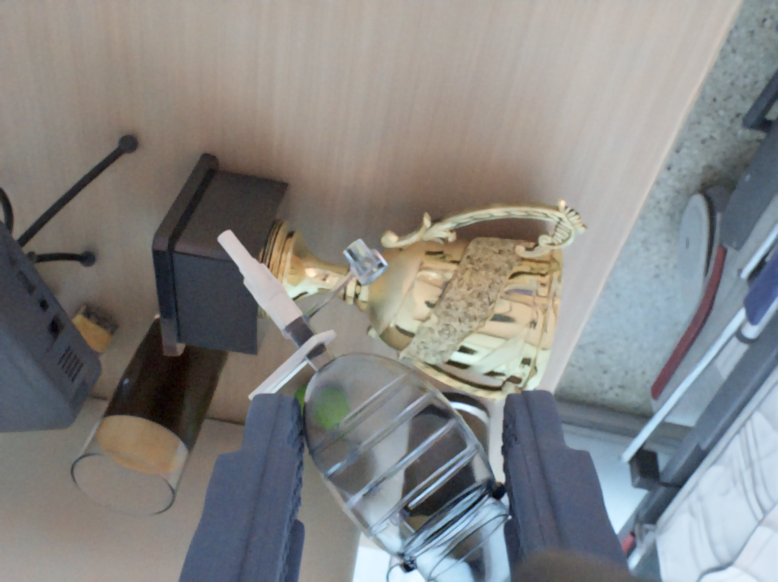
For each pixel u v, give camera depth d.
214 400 0.617
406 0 0.378
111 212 0.499
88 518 0.552
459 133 0.423
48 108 0.452
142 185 0.480
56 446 0.594
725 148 1.264
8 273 0.367
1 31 0.422
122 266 0.531
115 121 0.451
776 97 1.022
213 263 0.399
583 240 0.459
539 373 0.409
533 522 0.145
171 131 0.450
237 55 0.411
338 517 0.575
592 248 0.462
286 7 0.390
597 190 0.435
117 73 0.429
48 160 0.478
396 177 0.449
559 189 0.438
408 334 0.418
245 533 0.144
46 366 0.386
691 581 0.982
